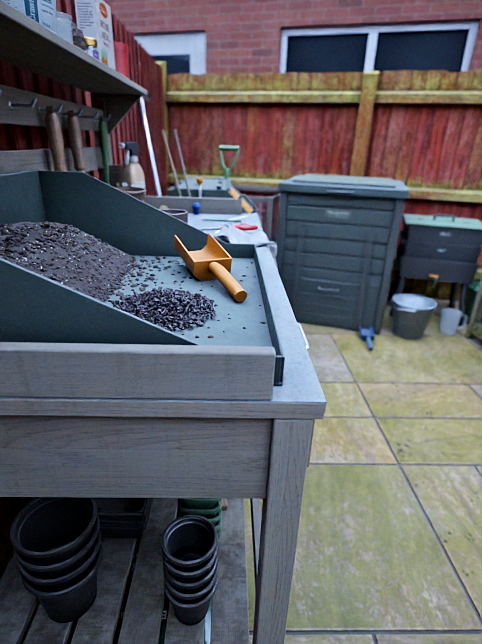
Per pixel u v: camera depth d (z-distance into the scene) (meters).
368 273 2.562
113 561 0.884
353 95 2.962
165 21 4.339
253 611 1.083
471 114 2.839
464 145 2.919
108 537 0.931
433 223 2.727
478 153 2.913
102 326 0.441
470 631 1.060
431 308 2.523
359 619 1.073
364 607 1.102
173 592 0.716
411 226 2.738
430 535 1.312
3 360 0.421
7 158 0.821
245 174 3.455
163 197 1.561
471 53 3.723
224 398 0.446
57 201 0.919
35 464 0.489
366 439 1.735
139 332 0.444
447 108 2.870
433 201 3.112
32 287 0.421
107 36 1.177
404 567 1.210
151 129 2.749
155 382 0.436
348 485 1.495
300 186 2.475
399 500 1.440
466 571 1.205
